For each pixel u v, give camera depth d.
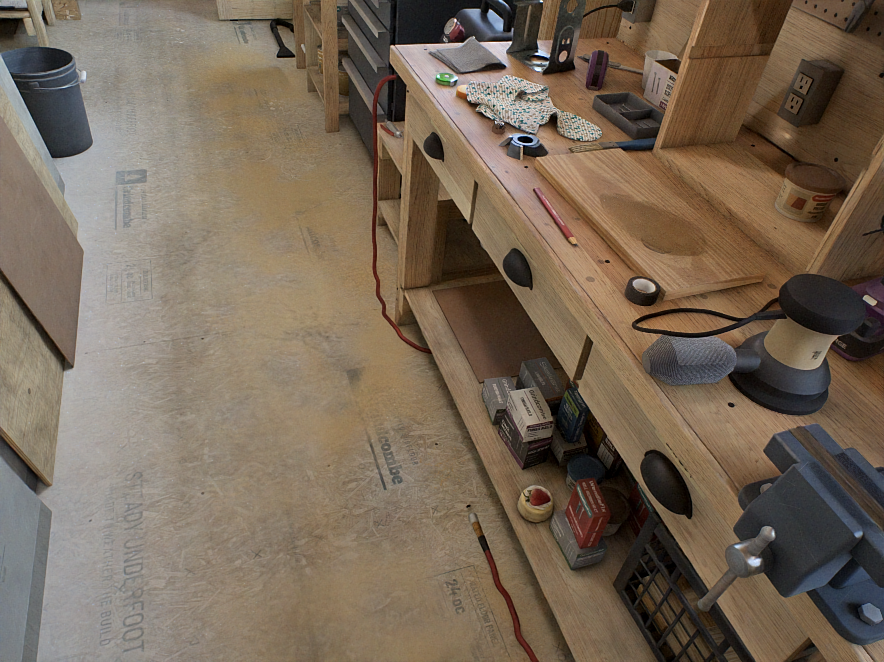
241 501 1.677
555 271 1.011
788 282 0.773
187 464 1.748
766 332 0.844
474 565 1.600
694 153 1.286
